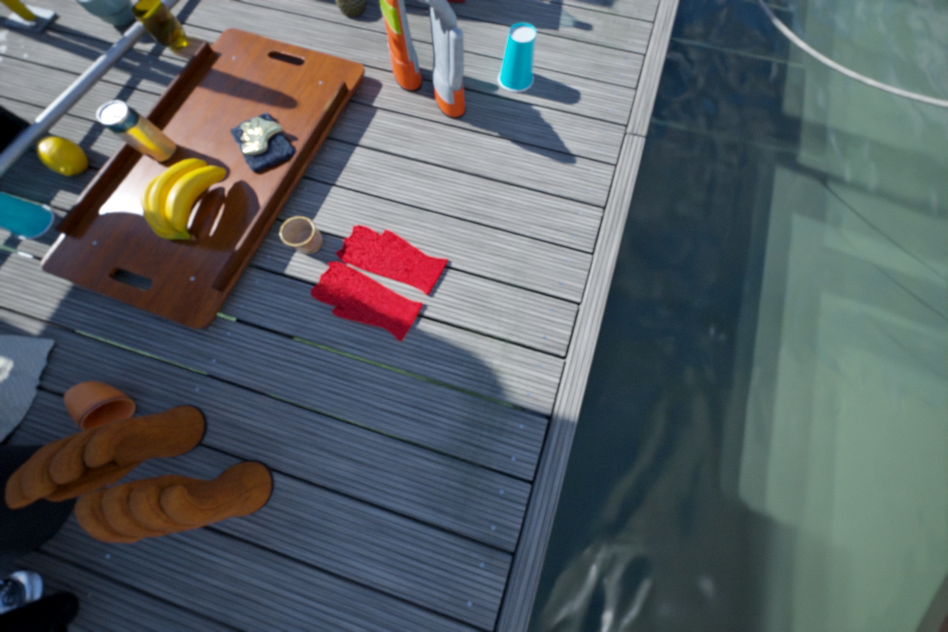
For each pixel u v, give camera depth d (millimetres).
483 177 776
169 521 423
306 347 667
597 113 812
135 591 563
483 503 591
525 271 705
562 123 806
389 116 816
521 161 779
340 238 753
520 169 773
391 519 586
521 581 559
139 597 559
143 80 854
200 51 805
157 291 665
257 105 786
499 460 609
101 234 700
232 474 566
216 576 565
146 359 665
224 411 637
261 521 587
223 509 480
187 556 574
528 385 644
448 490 597
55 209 791
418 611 550
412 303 680
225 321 683
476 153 786
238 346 669
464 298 692
